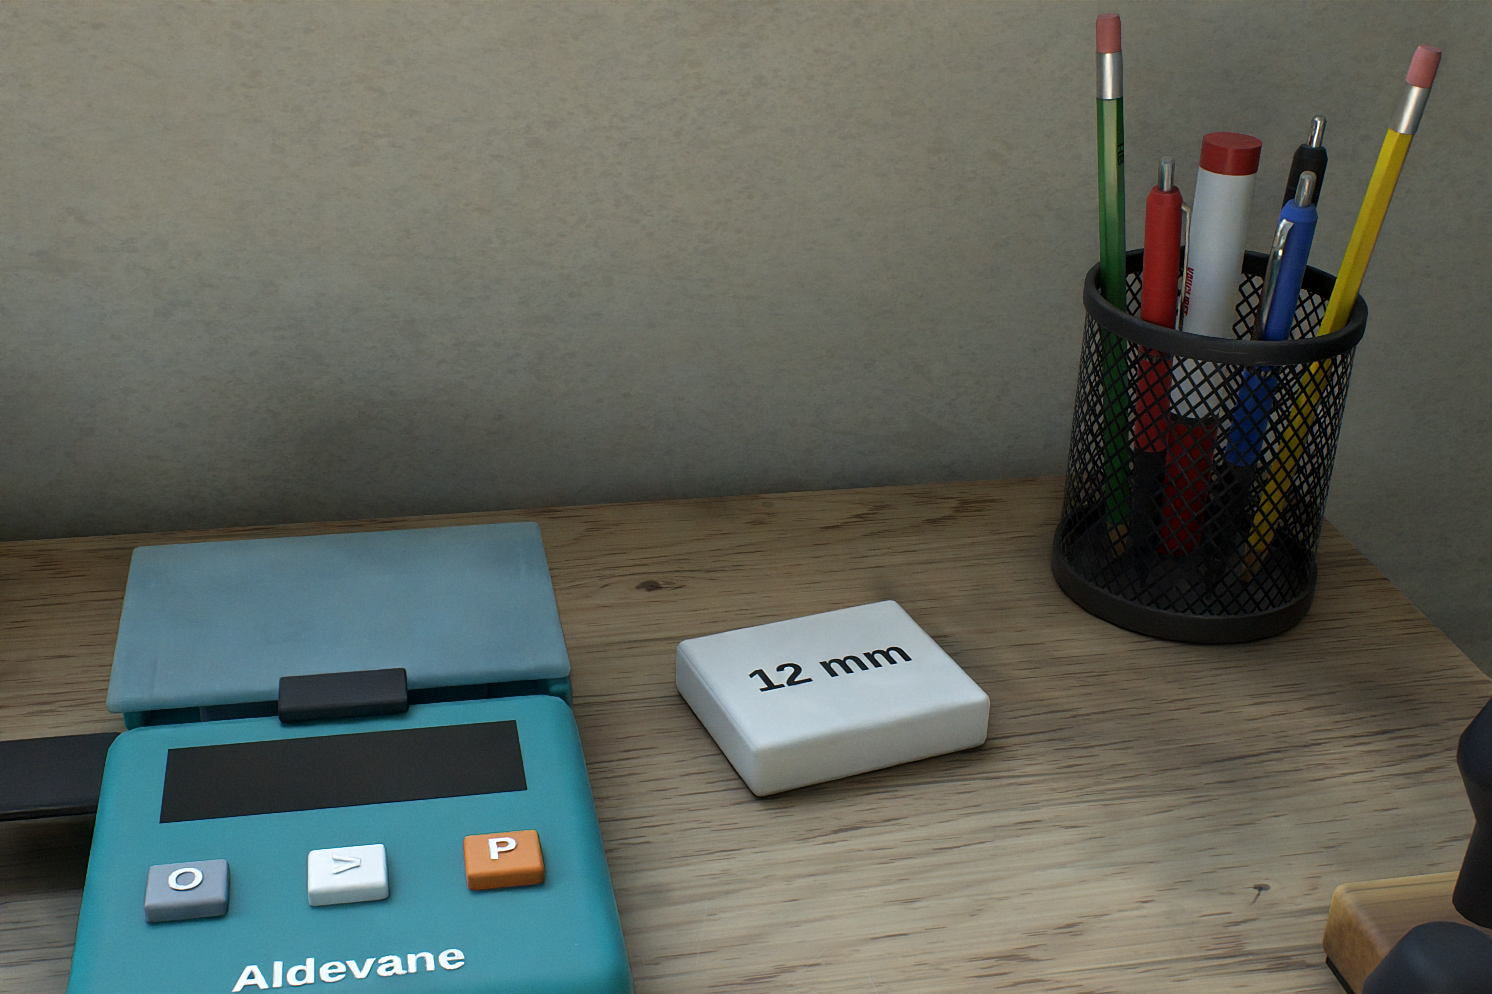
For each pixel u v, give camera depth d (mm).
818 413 663
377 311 615
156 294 598
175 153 579
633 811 485
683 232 623
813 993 426
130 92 568
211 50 568
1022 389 675
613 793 491
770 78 605
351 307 612
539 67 589
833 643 529
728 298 637
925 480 684
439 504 650
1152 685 546
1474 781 402
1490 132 665
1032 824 485
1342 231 672
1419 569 747
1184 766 510
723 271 632
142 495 627
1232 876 468
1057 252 653
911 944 442
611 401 646
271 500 637
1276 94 643
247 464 630
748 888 458
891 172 628
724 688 506
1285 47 635
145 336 603
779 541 618
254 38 568
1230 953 442
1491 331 703
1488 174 673
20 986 420
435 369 628
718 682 509
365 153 591
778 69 605
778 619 573
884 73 612
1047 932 447
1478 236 684
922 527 629
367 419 631
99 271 591
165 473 625
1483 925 418
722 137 611
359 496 643
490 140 597
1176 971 436
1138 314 671
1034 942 444
